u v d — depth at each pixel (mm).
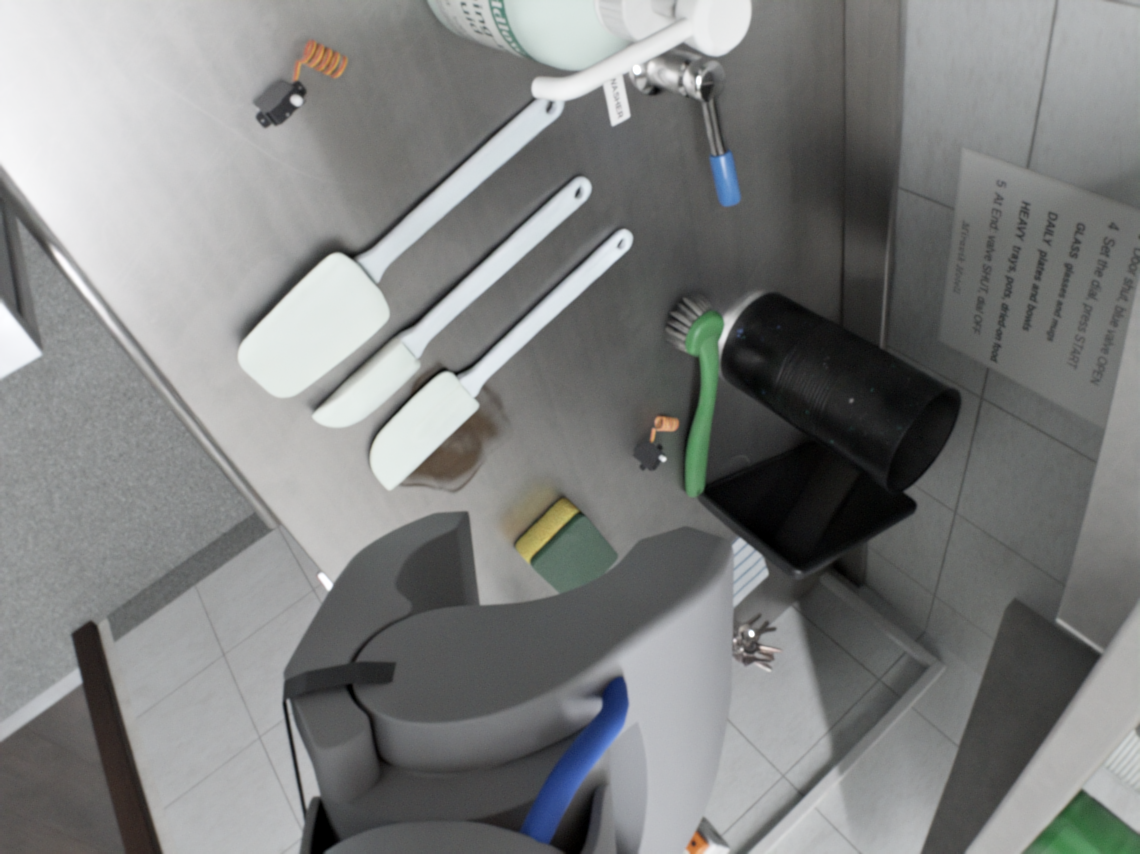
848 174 713
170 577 1505
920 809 951
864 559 1124
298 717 150
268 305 439
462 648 165
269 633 1363
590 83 274
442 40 424
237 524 1565
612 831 153
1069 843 433
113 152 350
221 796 1165
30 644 1395
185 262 397
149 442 1362
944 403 653
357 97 411
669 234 614
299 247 434
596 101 509
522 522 680
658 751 180
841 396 632
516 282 544
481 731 144
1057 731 290
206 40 351
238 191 397
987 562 897
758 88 594
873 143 666
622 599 181
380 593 188
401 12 402
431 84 433
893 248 732
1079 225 561
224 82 366
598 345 628
